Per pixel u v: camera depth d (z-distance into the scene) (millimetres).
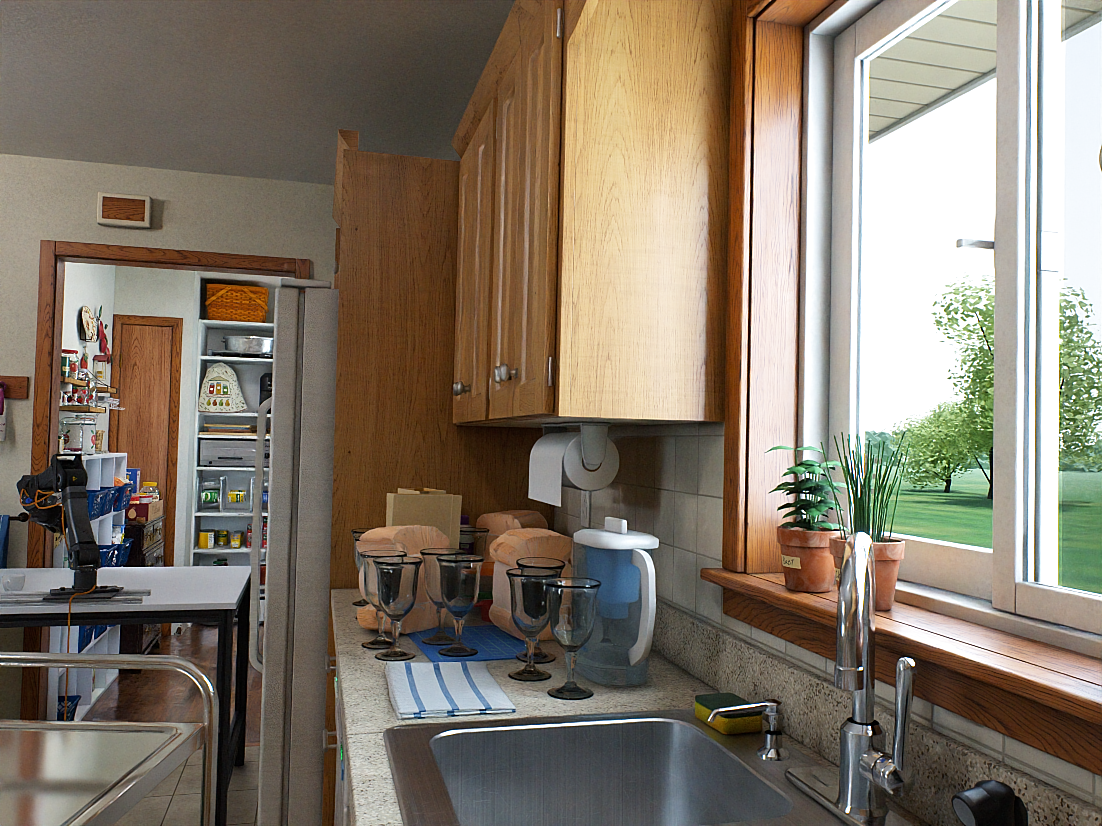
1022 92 1052
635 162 1505
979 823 782
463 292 2350
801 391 1482
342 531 2449
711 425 1587
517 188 1728
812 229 1484
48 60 2676
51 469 2942
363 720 1302
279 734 2431
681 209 1525
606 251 1488
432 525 2134
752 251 1475
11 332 3581
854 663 810
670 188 1521
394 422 2493
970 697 939
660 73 1521
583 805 1297
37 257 3612
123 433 5845
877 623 1061
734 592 1469
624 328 1493
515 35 1809
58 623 2717
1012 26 1063
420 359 2516
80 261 3725
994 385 1073
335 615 2071
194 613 2817
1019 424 1039
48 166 3631
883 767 936
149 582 3183
